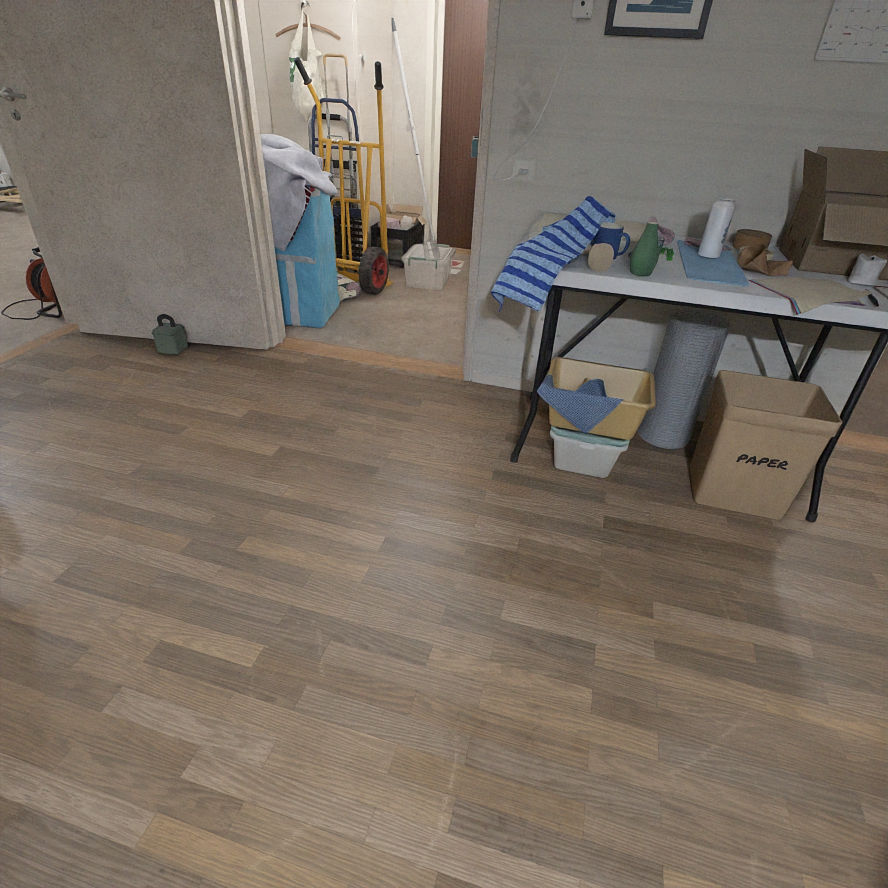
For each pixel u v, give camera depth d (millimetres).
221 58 2060
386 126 3835
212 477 1909
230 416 2235
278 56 3365
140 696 1253
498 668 1351
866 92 1671
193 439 2091
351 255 3642
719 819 1097
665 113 1835
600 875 1012
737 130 1807
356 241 3662
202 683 1285
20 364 2517
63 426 2124
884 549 1761
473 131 3923
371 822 1066
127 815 1057
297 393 2412
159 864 996
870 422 2425
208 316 2670
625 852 1043
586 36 1784
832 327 2043
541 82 1884
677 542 1745
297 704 1253
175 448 2039
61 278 2759
